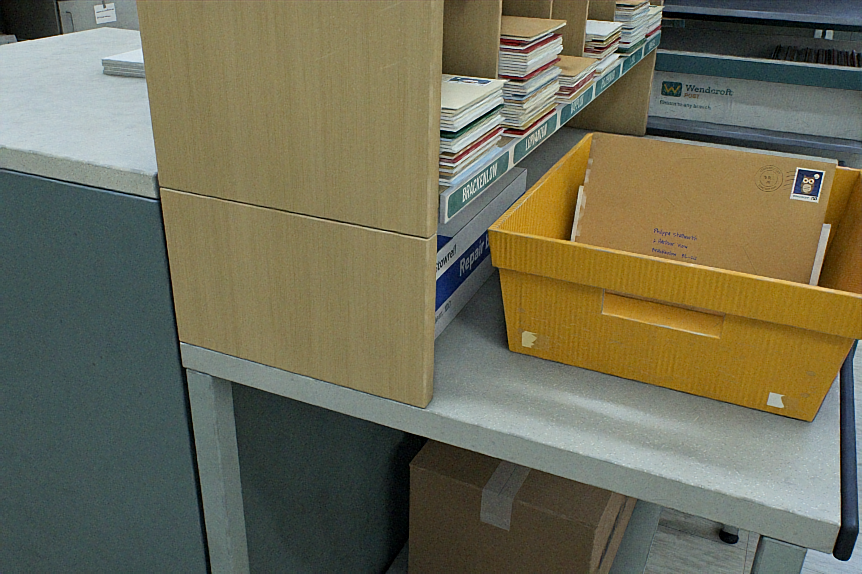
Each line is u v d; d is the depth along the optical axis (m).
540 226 0.803
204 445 0.800
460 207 0.634
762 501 0.574
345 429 1.145
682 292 0.643
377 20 0.550
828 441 0.639
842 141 1.404
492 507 1.223
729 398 0.680
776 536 0.578
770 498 0.577
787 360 0.640
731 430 0.649
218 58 0.615
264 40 0.592
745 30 4.647
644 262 0.643
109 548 0.949
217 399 0.775
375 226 0.615
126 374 0.811
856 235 0.743
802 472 0.604
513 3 0.821
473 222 0.807
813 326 0.612
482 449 0.657
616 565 1.407
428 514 1.288
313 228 0.640
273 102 0.610
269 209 0.652
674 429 0.649
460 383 0.702
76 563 0.992
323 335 0.680
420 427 0.675
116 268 0.757
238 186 0.655
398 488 1.387
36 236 0.786
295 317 0.685
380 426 1.260
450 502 1.257
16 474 0.969
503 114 0.738
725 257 0.805
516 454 0.645
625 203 0.835
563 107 0.861
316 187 0.624
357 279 0.642
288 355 0.705
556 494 1.208
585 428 0.647
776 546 0.581
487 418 0.657
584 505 1.187
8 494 0.995
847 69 1.356
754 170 0.783
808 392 0.646
